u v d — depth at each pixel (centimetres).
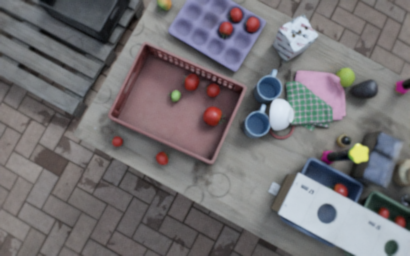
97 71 207.0
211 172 132.8
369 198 126.3
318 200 117.1
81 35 209.3
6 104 218.5
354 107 136.3
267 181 132.6
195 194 131.8
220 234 210.1
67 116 217.8
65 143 215.6
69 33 209.4
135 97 135.0
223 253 208.6
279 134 134.8
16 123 216.8
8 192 211.8
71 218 210.3
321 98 134.7
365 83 131.2
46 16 210.5
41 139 215.8
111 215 210.8
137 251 208.5
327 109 132.2
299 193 117.4
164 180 132.3
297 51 126.0
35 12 210.8
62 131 216.5
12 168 213.5
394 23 227.0
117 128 134.5
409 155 134.3
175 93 131.2
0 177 212.7
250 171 133.0
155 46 126.1
